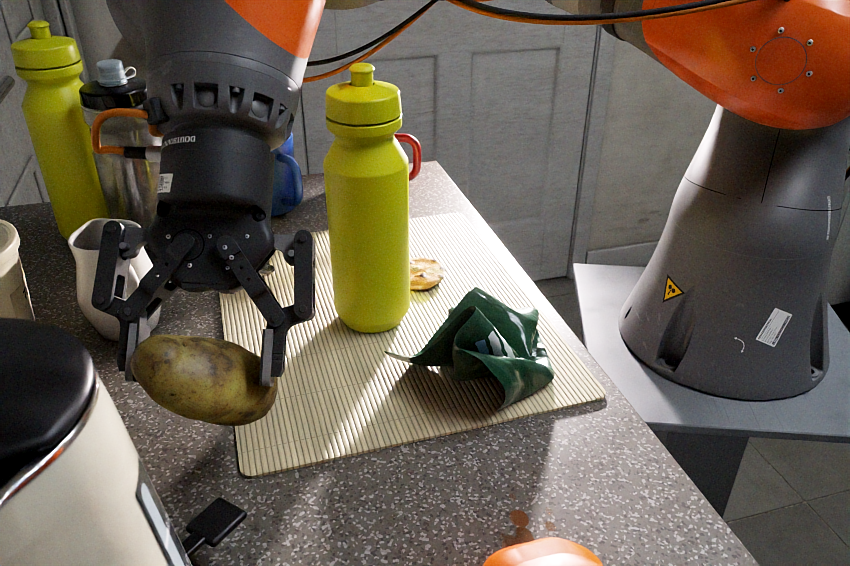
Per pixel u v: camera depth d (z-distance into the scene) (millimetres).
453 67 2015
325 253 807
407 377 618
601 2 696
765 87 598
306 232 473
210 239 469
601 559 464
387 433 559
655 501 505
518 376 564
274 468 526
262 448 544
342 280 644
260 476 523
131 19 497
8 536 241
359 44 1907
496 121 2144
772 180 715
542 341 664
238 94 453
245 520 489
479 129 2145
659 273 806
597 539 477
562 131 2222
